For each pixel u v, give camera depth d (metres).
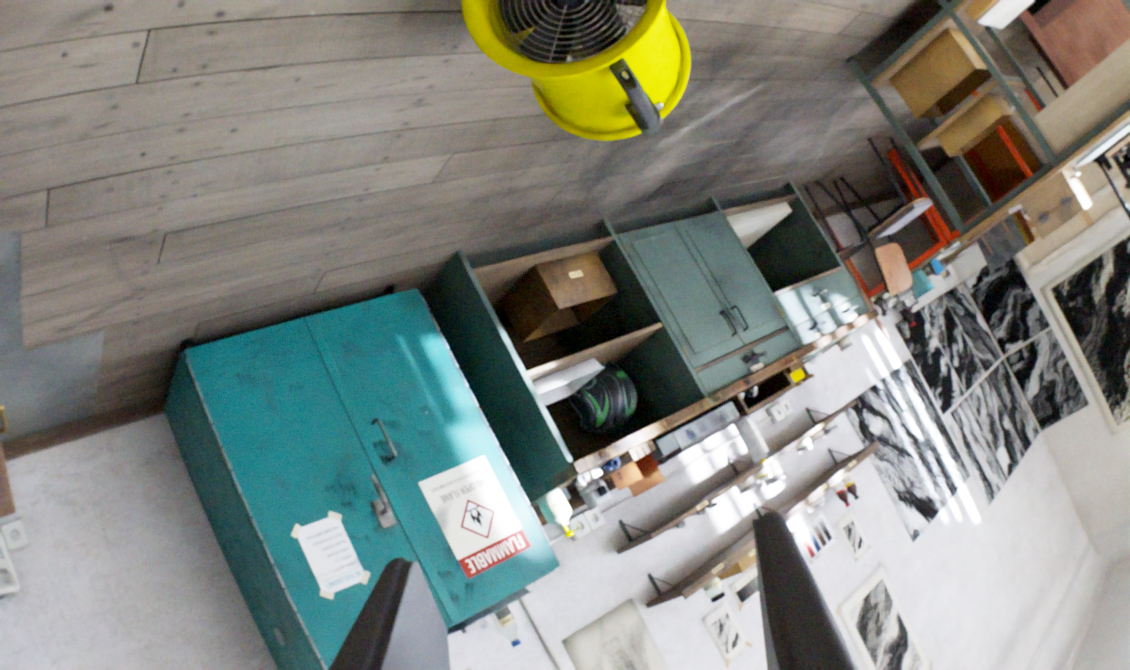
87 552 2.384
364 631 0.073
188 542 2.603
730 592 3.732
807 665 0.058
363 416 2.623
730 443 4.196
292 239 2.292
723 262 3.826
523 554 2.683
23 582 2.205
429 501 2.601
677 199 3.819
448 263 3.081
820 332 3.997
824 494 4.403
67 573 2.309
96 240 1.740
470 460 2.753
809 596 0.065
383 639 0.072
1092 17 3.401
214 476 2.451
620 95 1.572
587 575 3.386
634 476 3.073
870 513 4.546
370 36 1.651
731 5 2.298
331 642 2.211
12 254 1.577
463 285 3.043
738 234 4.335
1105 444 5.884
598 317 3.681
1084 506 6.111
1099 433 5.918
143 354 2.408
